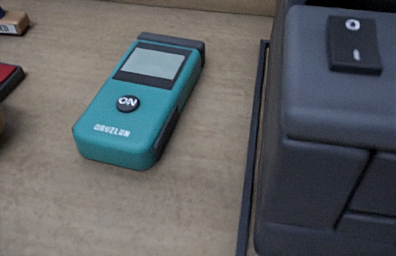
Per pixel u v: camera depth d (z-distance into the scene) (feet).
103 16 1.392
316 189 0.519
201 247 0.752
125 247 0.751
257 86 1.075
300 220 0.583
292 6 0.631
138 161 0.846
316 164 0.481
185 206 0.819
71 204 0.821
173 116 0.934
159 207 0.817
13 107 1.040
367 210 0.533
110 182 0.863
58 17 1.385
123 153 0.836
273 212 0.580
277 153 0.488
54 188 0.850
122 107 0.894
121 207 0.816
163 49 1.079
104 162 0.895
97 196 0.836
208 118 1.014
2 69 1.089
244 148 0.939
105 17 1.387
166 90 0.954
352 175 0.484
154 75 0.991
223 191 0.847
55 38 1.286
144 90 0.954
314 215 0.566
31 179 0.868
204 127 0.989
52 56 1.211
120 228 0.781
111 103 0.918
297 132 0.446
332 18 0.526
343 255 0.638
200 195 0.839
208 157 0.917
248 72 1.158
